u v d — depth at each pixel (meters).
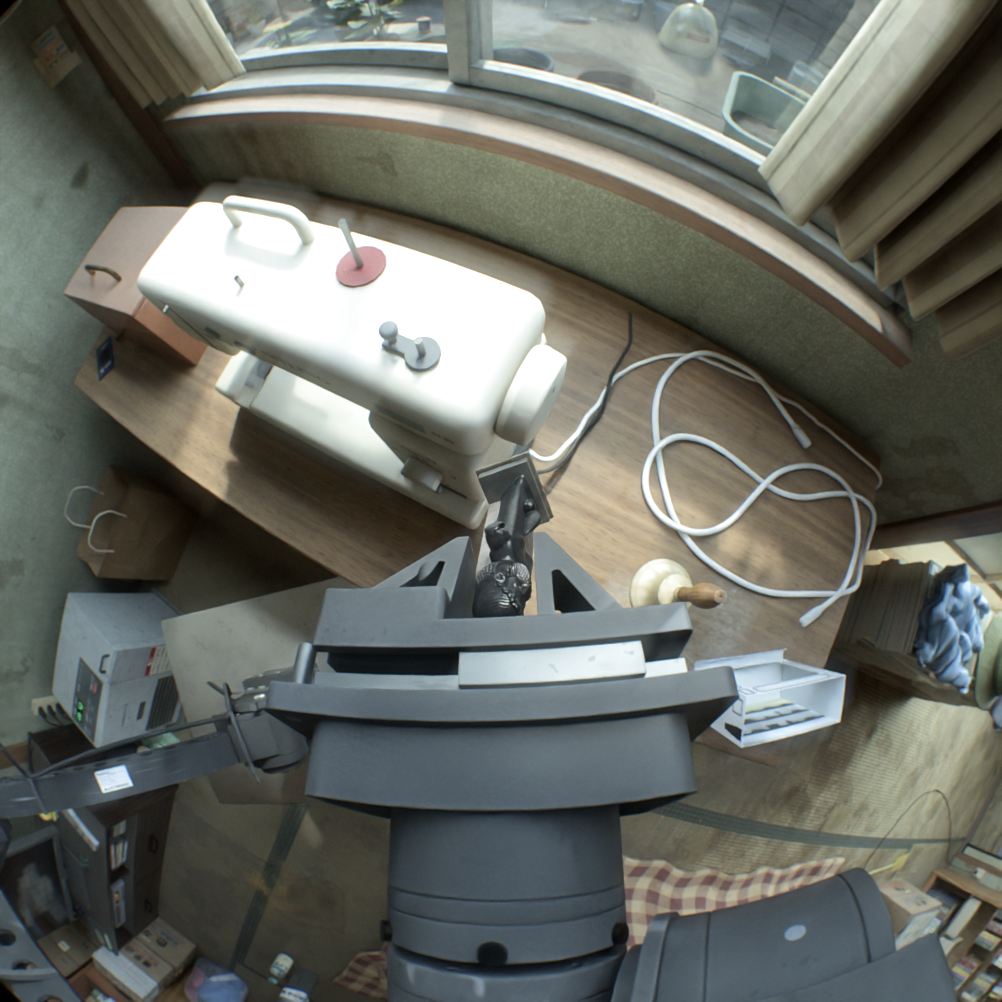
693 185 0.367
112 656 0.759
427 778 0.077
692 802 1.130
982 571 0.671
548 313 0.587
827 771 1.135
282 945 0.971
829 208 0.299
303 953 0.970
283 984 0.908
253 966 0.920
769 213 0.348
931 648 0.595
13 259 0.369
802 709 0.441
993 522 0.468
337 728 0.085
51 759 0.679
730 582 0.533
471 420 0.269
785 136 0.247
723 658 0.506
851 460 0.564
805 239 0.349
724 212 0.362
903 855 1.022
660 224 0.452
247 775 0.517
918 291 0.271
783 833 1.096
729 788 1.136
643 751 0.077
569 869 0.067
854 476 0.560
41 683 0.765
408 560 0.532
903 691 1.146
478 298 0.277
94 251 0.421
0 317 0.404
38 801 0.145
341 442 0.478
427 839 0.073
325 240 0.286
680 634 0.093
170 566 1.183
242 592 1.215
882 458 0.593
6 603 0.613
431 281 0.279
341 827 1.100
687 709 0.083
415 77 0.374
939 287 0.240
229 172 0.635
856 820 1.088
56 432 0.703
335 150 0.520
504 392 0.283
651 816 1.123
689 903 1.001
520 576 0.142
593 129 0.356
